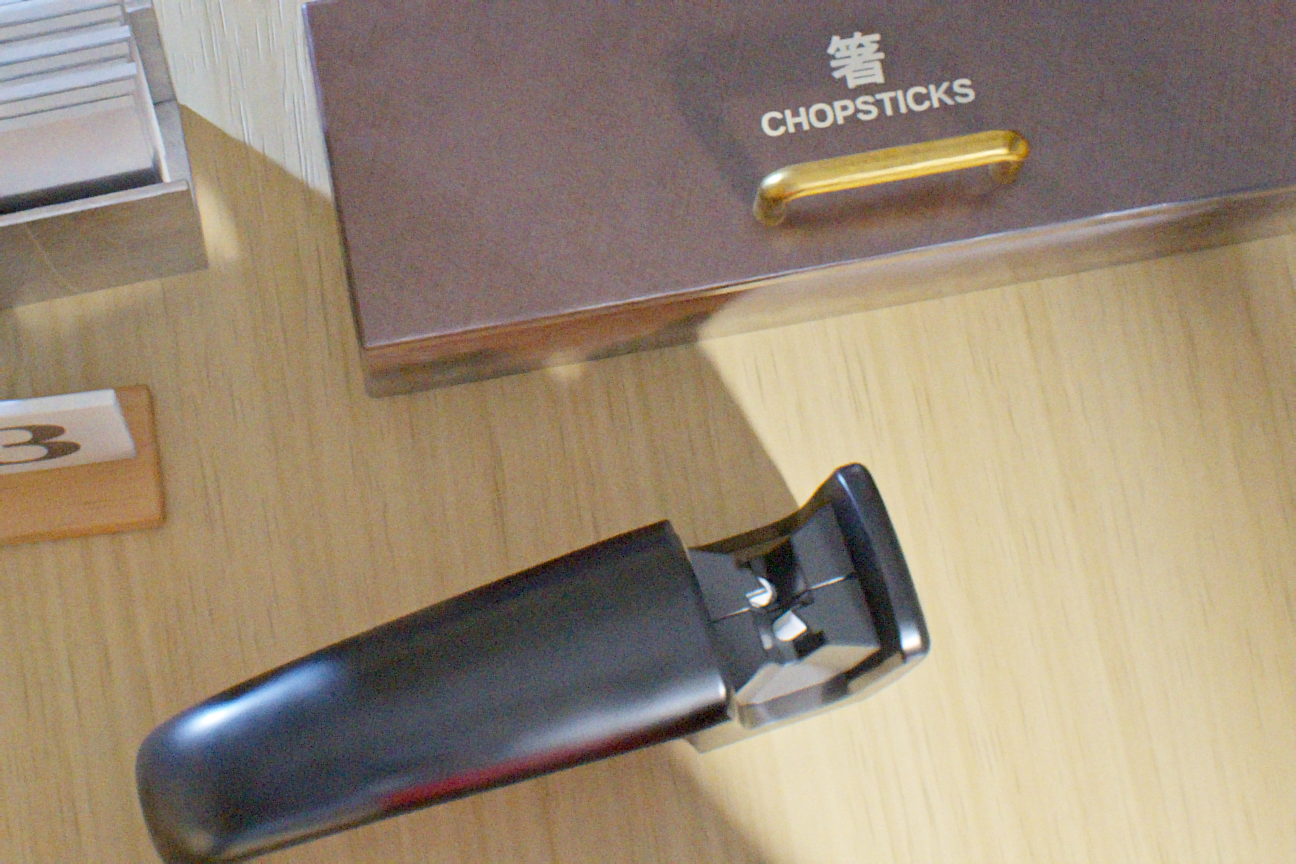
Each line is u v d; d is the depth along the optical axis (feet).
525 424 2.972
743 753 2.883
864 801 2.870
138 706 2.892
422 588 2.926
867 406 2.979
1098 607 2.924
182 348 2.991
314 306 3.004
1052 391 2.984
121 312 3.001
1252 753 2.884
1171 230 2.932
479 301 2.800
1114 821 2.865
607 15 2.879
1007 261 2.927
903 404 2.980
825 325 3.002
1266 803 2.870
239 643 2.910
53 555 2.932
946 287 2.973
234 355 2.990
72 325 2.997
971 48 2.872
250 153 3.048
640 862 2.853
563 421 2.973
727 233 2.819
